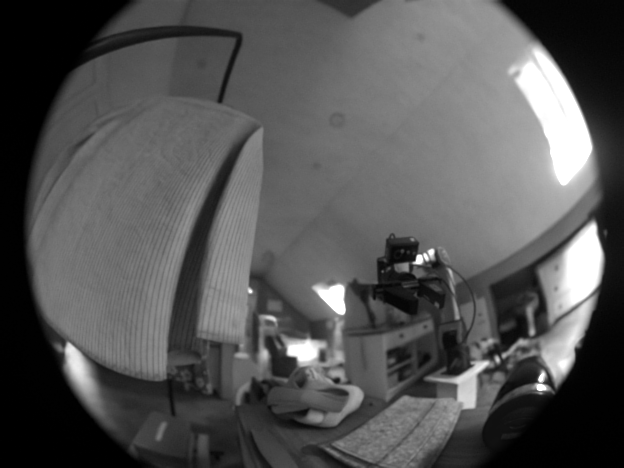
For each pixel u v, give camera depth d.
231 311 0.197
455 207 1.414
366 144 1.541
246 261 0.266
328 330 4.055
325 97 1.148
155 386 0.632
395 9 0.430
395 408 0.227
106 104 0.384
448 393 0.245
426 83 0.927
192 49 0.596
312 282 3.559
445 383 0.256
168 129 0.277
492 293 1.463
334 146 1.567
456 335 0.338
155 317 0.129
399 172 1.592
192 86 0.872
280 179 1.900
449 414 0.126
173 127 0.288
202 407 0.670
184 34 0.105
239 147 0.405
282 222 2.613
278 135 1.435
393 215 1.881
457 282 1.776
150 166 0.220
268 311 4.491
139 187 0.193
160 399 0.493
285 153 1.613
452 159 1.212
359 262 2.555
